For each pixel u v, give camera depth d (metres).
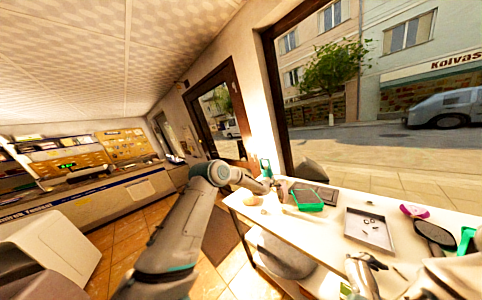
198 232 0.217
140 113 3.169
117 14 0.642
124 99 1.936
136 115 3.356
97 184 1.707
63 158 2.592
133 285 0.150
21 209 1.338
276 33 0.735
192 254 0.188
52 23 0.633
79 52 0.854
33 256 0.831
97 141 3.067
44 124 2.559
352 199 0.623
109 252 1.348
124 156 3.403
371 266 0.340
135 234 1.546
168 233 0.194
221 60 0.964
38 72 0.992
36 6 0.552
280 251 0.733
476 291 0.139
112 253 1.330
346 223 0.497
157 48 0.933
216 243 1.248
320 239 0.454
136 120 3.560
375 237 0.429
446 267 0.164
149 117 3.458
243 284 0.901
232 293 0.863
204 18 0.746
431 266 0.172
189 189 0.265
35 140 2.354
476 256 0.153
